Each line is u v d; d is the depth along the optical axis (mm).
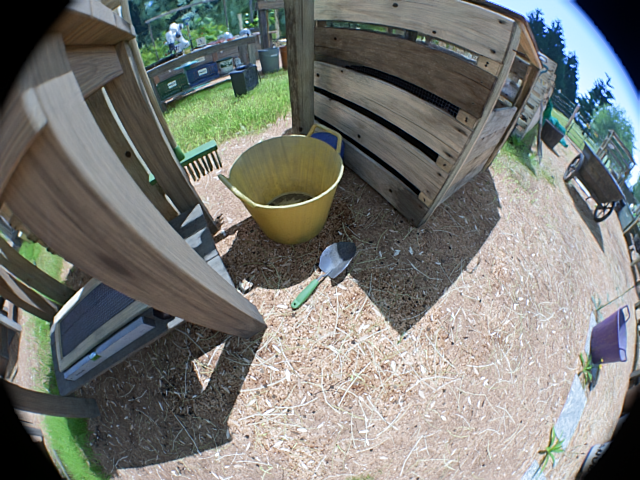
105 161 114
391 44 442
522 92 604
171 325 462
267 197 923
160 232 208
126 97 276
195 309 309
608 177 629
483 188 1070
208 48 1481
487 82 306
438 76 409
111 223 121
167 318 457
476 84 335
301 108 838
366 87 647
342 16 471
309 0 413
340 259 784
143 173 590
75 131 65
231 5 4823
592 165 819
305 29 523
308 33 543
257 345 628
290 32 534
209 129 1308
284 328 663
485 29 203
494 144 879
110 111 339
